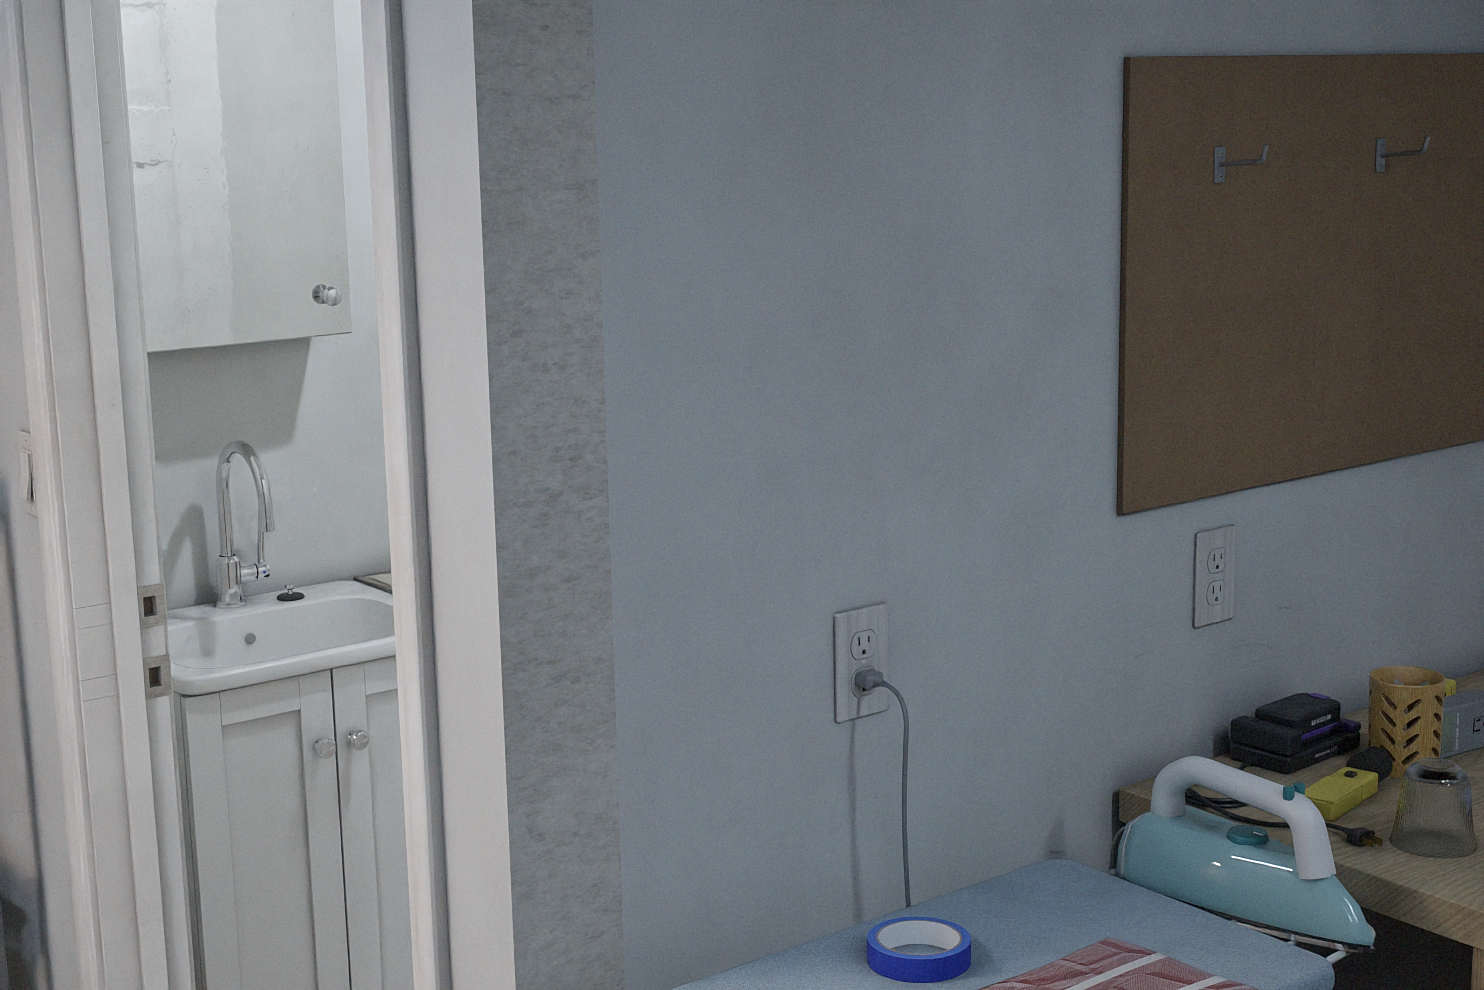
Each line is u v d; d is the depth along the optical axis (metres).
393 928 3.338
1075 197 2.149
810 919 2.061
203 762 3.081
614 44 1.770
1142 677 2.327
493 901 1.859
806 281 1.940
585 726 1.854
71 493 2.663
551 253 1.761
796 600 1.989
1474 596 2.726
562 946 1.873
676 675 1.910
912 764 2.119
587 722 1.855
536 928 1.852
